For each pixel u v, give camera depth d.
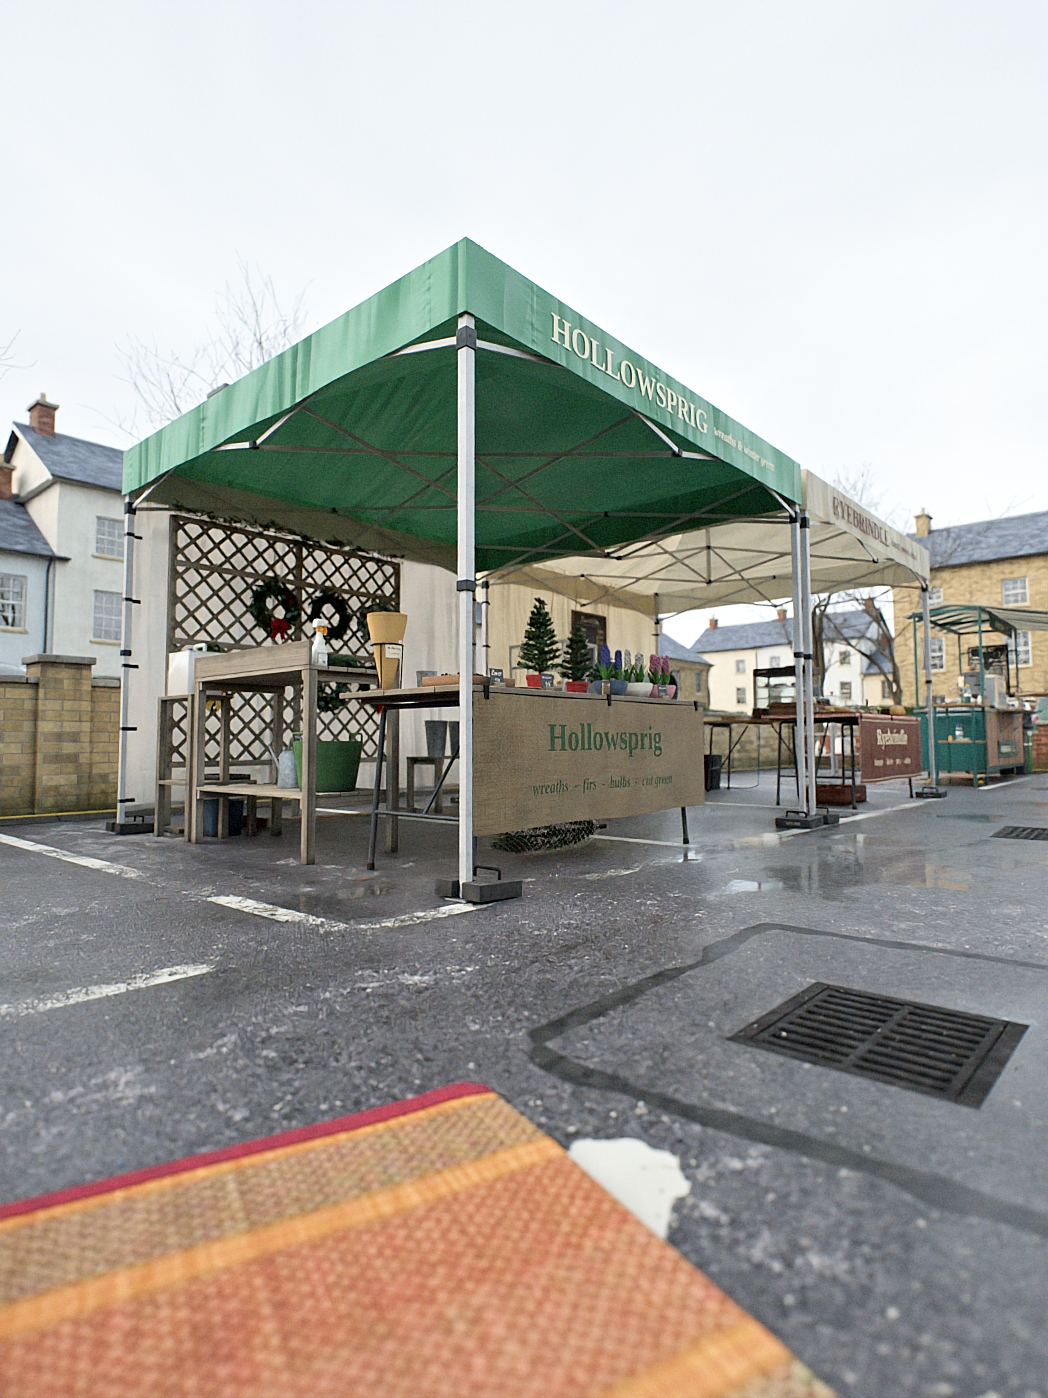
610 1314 0.680
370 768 5.958
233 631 5.177
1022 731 11.407
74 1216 0.832
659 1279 0.723
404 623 3.200
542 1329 0.665
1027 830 4.477
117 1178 0.901
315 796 3.383
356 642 5.910
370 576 5.873
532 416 5.137
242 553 5.096
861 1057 1.296
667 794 3.722
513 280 2.879
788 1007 1.529
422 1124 1.020
